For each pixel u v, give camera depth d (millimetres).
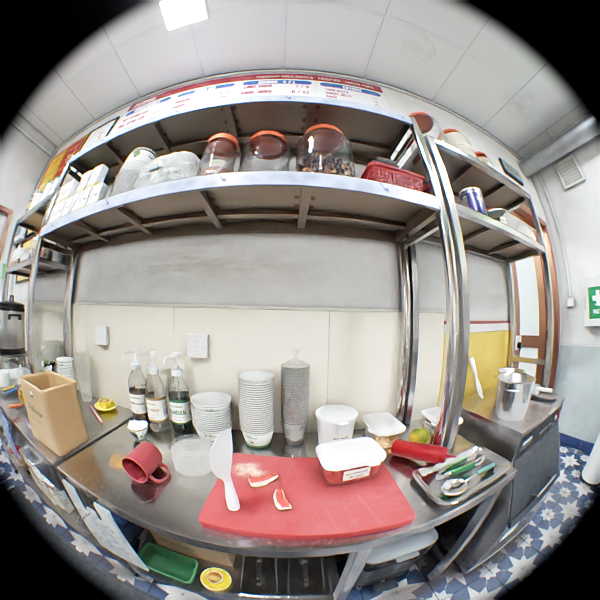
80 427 332
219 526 236
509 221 1532
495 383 819
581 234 598
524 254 706
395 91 915
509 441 375
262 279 763
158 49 379
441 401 481
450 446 457
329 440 593
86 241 667
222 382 723
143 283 723
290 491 374
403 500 306
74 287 681
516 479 289
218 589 210
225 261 756
